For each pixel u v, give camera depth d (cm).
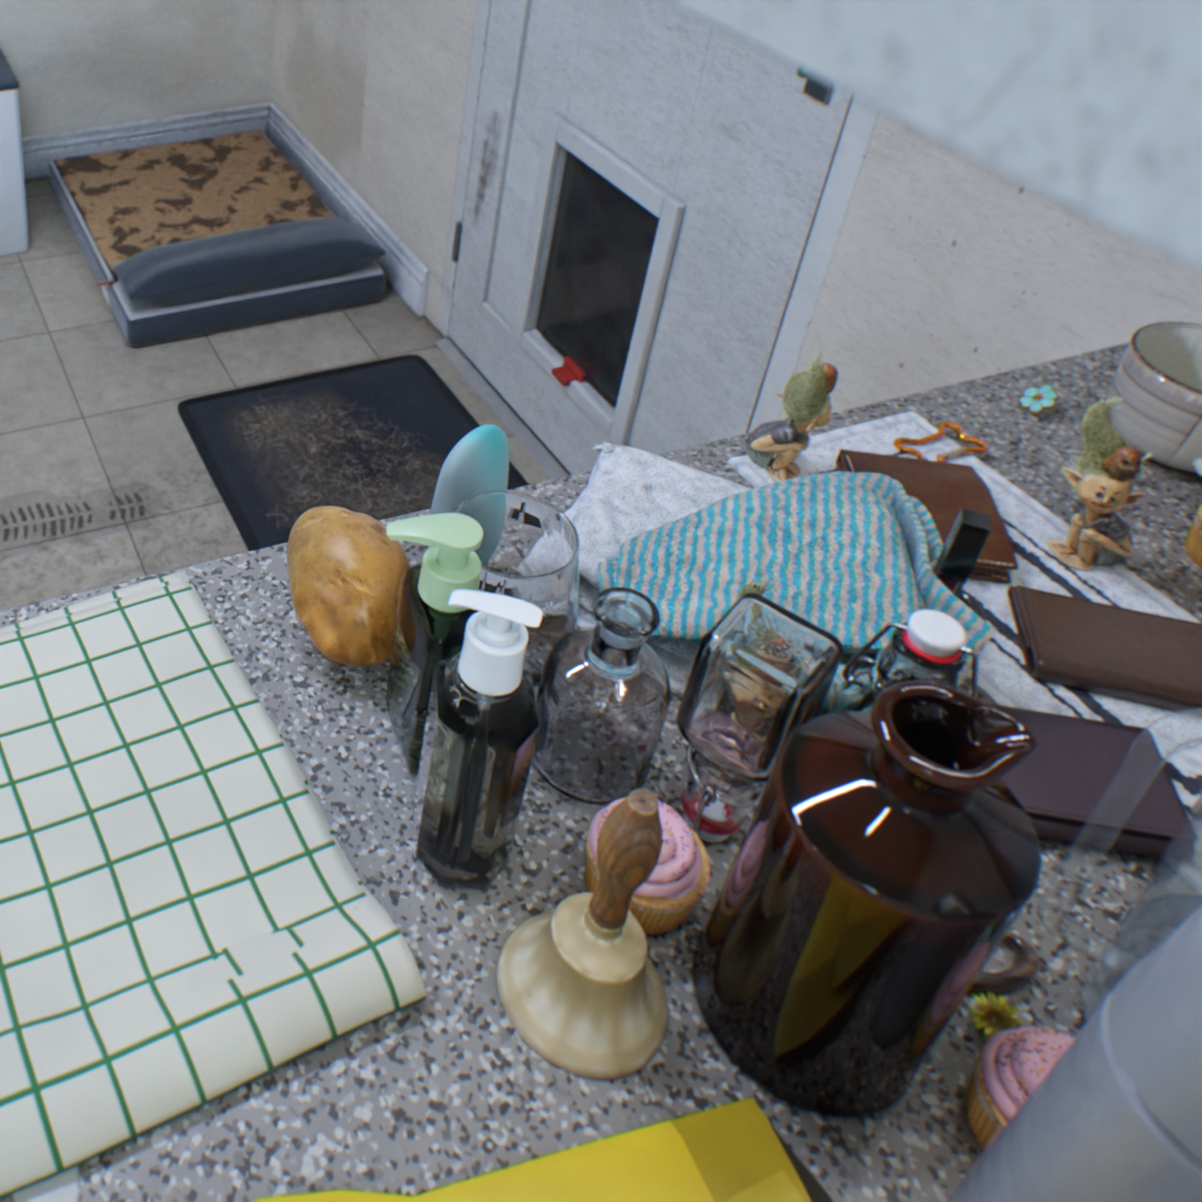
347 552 76.4
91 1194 53.9
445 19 243.0
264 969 60.3
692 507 85.7
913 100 14.9
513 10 218.7
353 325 273.9
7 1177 53.6
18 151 286.7
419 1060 58.4
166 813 69.0
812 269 160.9
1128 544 82.0
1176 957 38.5
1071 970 61.6
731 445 96.3
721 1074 57.7
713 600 75.0
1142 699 74.3
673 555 78.6
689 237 185.2
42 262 298.6
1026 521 88.2
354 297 277.5
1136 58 12.3
